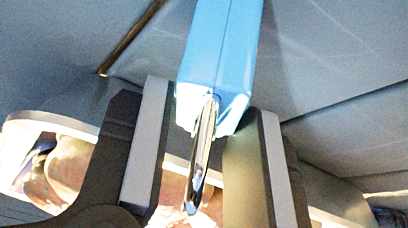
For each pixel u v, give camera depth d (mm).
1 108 226
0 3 122
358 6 94
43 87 182
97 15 118
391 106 137
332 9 97
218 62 75
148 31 122
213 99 75
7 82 185
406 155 177
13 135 138
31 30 134
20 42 144
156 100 73
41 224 51
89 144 162
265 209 65
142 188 57
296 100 146
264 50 119
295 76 130
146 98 72
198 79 73
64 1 115
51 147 286
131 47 134
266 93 146
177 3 106
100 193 58
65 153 165
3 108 225
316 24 103
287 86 138
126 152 66
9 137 142
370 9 94
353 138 170
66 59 150
